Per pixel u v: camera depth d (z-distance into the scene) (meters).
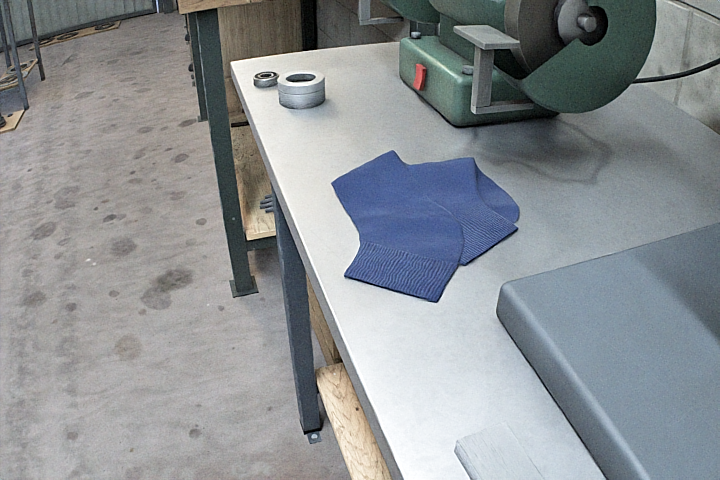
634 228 0.454
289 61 0.799
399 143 0.577
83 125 2.759
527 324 0.331
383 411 0.315
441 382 0.331
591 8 0.453
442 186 0.494
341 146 0.573
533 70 0.479
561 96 0.484
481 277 0.407
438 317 0.375
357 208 0.477
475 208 0.469
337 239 0.446
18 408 1.293
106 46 4.052
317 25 2.599
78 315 1.596
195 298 1.663
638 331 0.315
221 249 1.855
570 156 0.558
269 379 1.416
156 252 1.847
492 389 0.324
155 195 2.142
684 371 0.286
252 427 1.294
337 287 0.401
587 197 0.494
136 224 1.984
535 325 0.326
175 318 1.593
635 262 0.369
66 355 1.462
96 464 1.180
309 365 1.142
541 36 0.464
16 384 1.360
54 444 1.214
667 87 0.708
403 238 0.441
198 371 1.434
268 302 1.648
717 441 0.243
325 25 2.461
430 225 0.450
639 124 0.634
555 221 0.463
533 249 0.432
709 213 0.474
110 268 1.780
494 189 0.497
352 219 0.465
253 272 1.758
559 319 0.327
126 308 1.625
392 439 0.299
